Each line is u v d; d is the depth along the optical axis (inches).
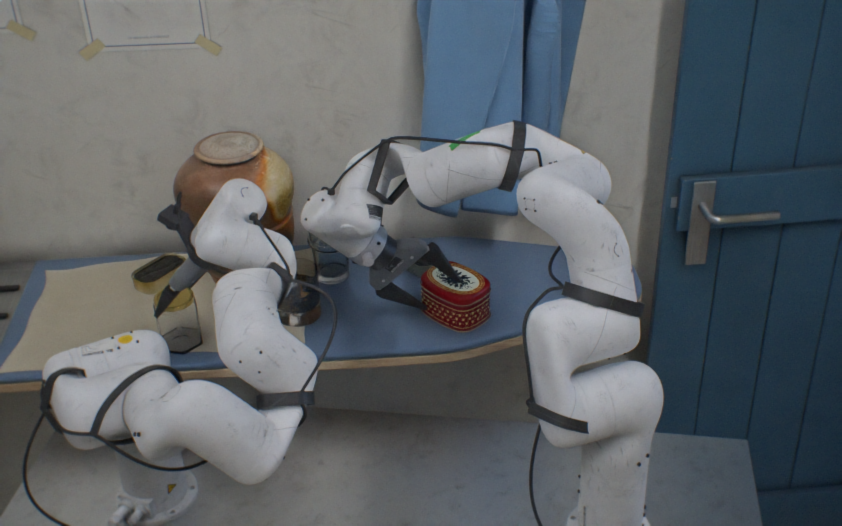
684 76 75.49
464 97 76.34
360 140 82.57
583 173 59.95
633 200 87.14
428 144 78.64
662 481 69.95
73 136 80.78
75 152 81.48
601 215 57.41
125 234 85.49
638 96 82.29
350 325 76.89
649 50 80.38
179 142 81.62
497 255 83.99
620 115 83.03
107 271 83.35
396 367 94.46
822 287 86.53
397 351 74.39
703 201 80.06
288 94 80.17
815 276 85.88
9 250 85.52
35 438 95.65
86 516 68.72
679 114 77.01
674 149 78.48
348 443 73.46
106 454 73.27
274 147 82.38
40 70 77.94
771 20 73.99
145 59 78.01
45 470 72.22
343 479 70.67
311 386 57.21
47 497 70.19
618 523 63.37
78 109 79.68
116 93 79.22
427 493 69.46
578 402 58.09
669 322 86.83
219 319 57.13
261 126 81.38
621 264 58.21
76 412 57.61
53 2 75.43
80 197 83.49
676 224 81.26
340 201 67.35
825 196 81.14
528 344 59.19
